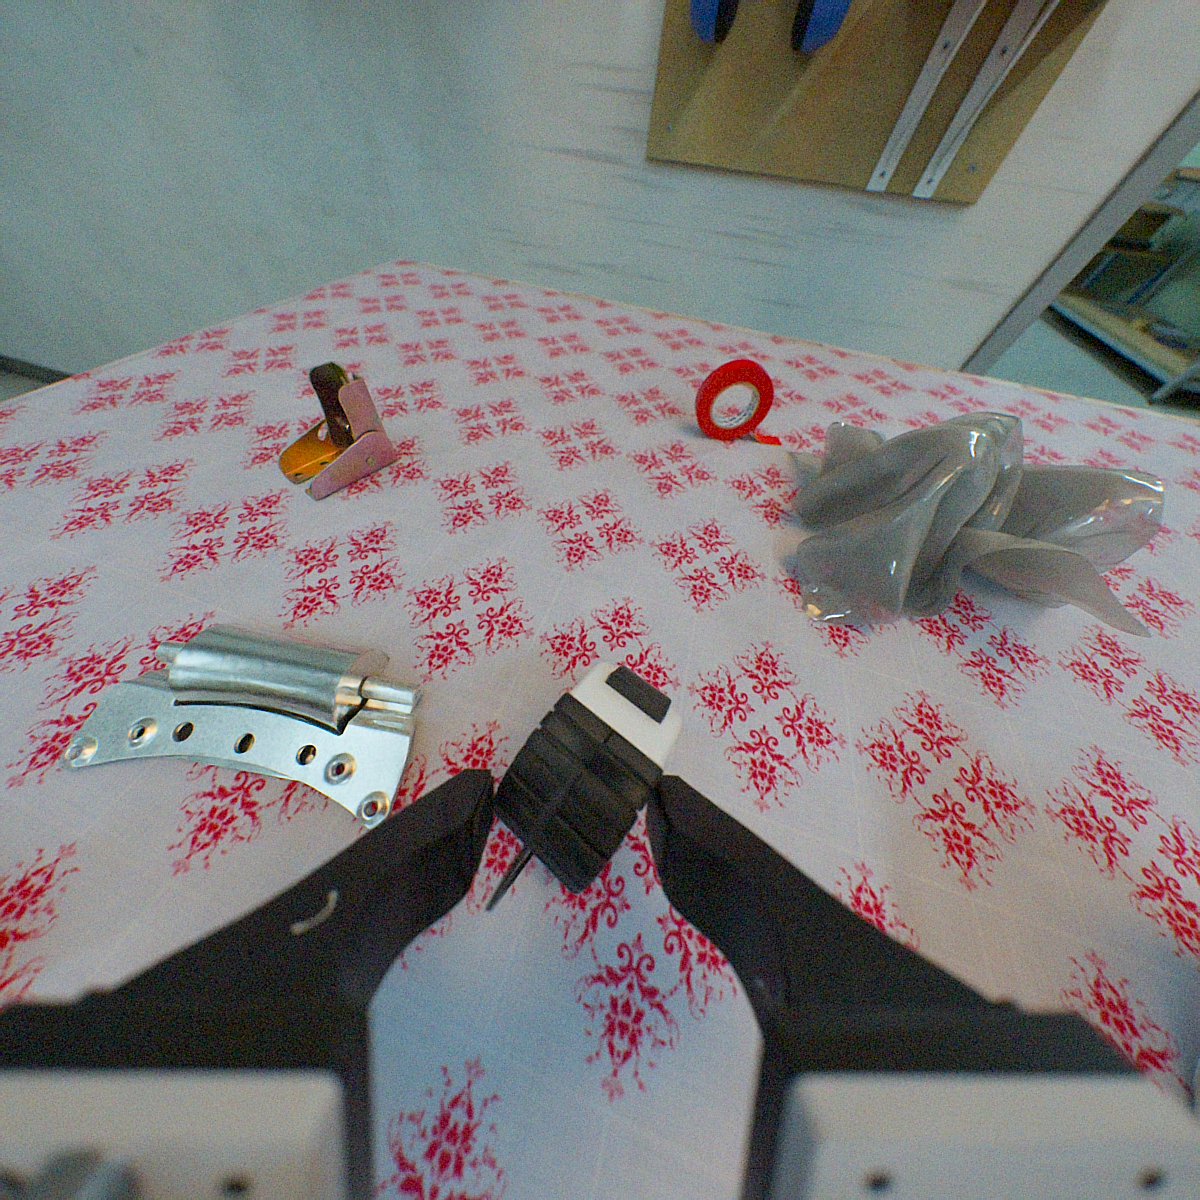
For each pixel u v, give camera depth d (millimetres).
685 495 278
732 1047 116
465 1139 102
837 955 59
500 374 372
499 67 519
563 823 99
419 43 525
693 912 85
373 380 346
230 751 147
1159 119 403
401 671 180
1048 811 164
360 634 190
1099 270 3551
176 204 809
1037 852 154
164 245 894
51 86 710
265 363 350
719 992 123
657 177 553
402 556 223
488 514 250
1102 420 413
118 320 1138
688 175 542
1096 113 411
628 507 265
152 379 319
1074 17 371
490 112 555
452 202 654
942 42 400
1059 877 149
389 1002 116
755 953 71
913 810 160
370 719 158
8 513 220
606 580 224
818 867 145
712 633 207
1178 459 371
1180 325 2808
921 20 396
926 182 472
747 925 74
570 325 464
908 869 147
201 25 581
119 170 791
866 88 437
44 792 141
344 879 69
